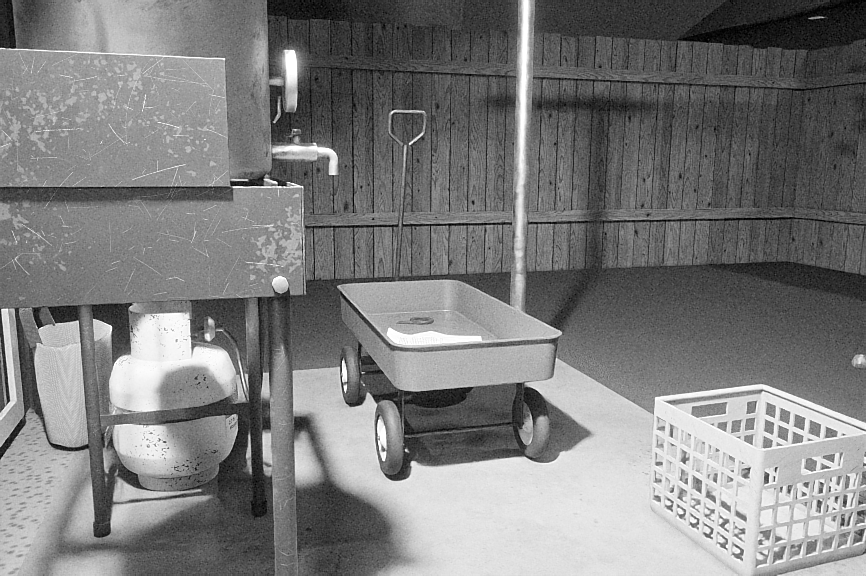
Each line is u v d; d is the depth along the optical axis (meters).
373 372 2.459
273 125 4.990
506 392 2.580
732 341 3.563
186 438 1.732
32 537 1.572
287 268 0.818
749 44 10.988
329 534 1.595
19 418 2.146
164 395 1.698
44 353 1.962
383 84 5.161
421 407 2.416
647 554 1.525
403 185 2.442
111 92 0.732
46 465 1.938
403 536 1.589
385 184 5.290
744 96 6.046
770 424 2.439
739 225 6.254
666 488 1.730
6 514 1.672
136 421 1.568
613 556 1.516
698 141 5.994
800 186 6.294
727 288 5.055
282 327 0.839
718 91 5.966
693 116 5.939
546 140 5.600
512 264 2.738
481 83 5.372
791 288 5.077
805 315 4.184
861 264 5.730
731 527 1.456
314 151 0.994
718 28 11.088
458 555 1.515
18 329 2.286
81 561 1.480
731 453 1.444
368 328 2.023
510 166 5.550
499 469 1.937
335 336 3.595
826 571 1.467
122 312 4.108
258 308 1.665
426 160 5.347
